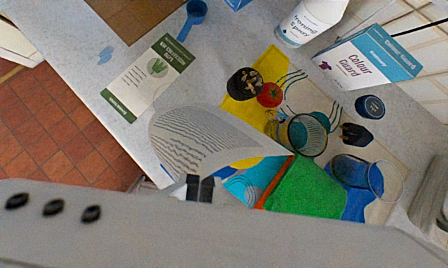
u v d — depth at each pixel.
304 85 0.416
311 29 0.353
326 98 0.413
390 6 0.347
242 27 0.441
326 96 0.414
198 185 0.108
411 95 0.436
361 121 0.408
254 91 0.304
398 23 0.357
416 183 0.383
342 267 0.053
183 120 0.227
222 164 0.128
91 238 0.053
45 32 0.385
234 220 0.067
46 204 0.061
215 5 0.450
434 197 0.353
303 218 0.074
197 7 0.425
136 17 0.413
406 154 0.398
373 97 0.402
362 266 0.054
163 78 0.385
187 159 0.147
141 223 0.061
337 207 0.337
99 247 0.050
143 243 0.053
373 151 0.391
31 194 0.069
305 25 0.353
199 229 0.061
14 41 1.023
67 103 1.196
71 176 1.087
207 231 0.060
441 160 0.382
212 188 0.108
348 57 0.354
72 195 0.071
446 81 0.366
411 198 0.374
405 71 0.291
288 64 0.426
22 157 1.086
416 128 0.418
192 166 0.137
